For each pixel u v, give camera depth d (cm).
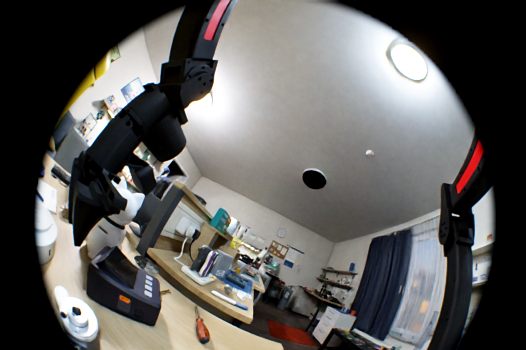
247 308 38.1
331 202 244.4
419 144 57.5
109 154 5.7
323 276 355.6
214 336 21.4
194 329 20.0
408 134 61.0
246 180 334.6
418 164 74.6
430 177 69.3
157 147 12.5
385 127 76.0
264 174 274.6
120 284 10.1
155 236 39.3
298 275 380.3
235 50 58.4
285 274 378.8
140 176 12.1
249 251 390.7
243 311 36.2
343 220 274.4
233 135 202.9
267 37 39.2
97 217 6.1
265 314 222.8
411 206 123.7
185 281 34.9
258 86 103.9
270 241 402.5
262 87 103.9
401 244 143.6
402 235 147.1
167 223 43.7
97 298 5.9
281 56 59.9
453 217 6.2
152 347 8.5
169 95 9.3
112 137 5.2
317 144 150.3
